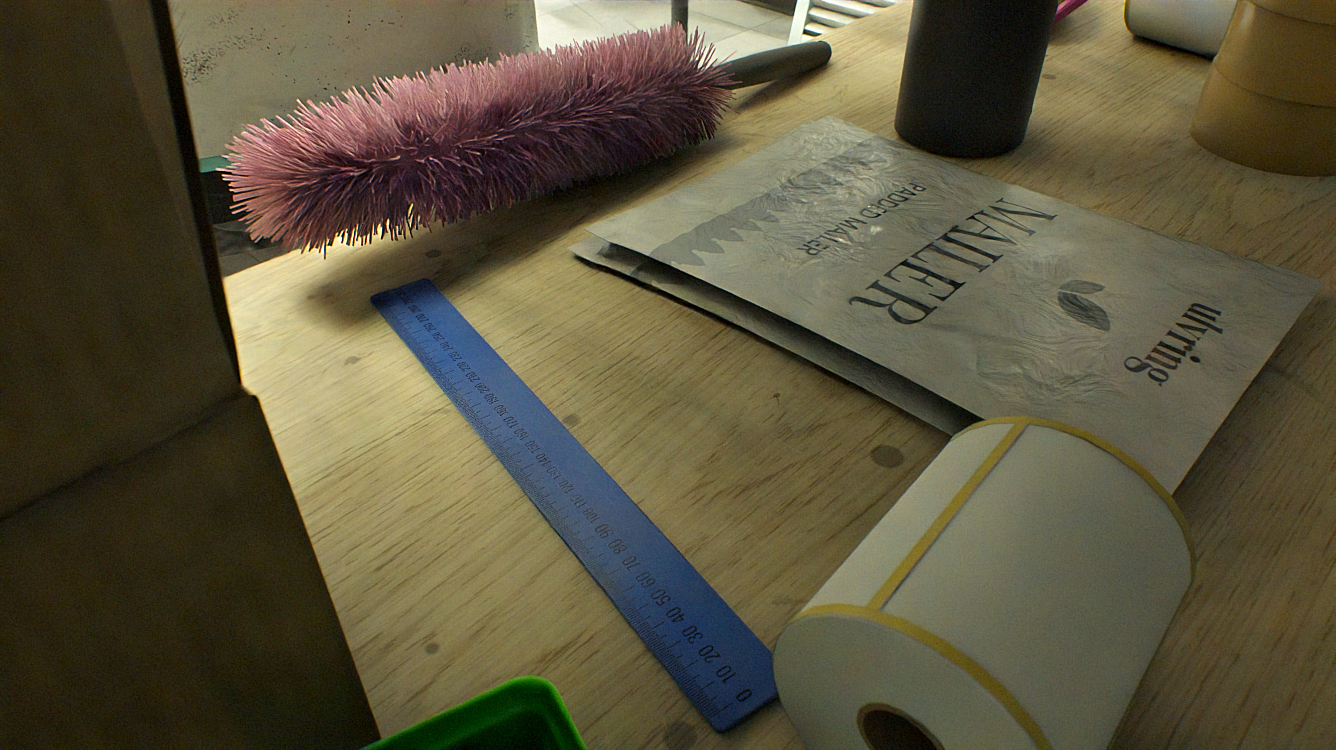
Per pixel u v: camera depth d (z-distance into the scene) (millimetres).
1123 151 648
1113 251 518
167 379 190
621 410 438
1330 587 358
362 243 519
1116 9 877
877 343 445
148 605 210
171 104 177
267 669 247
